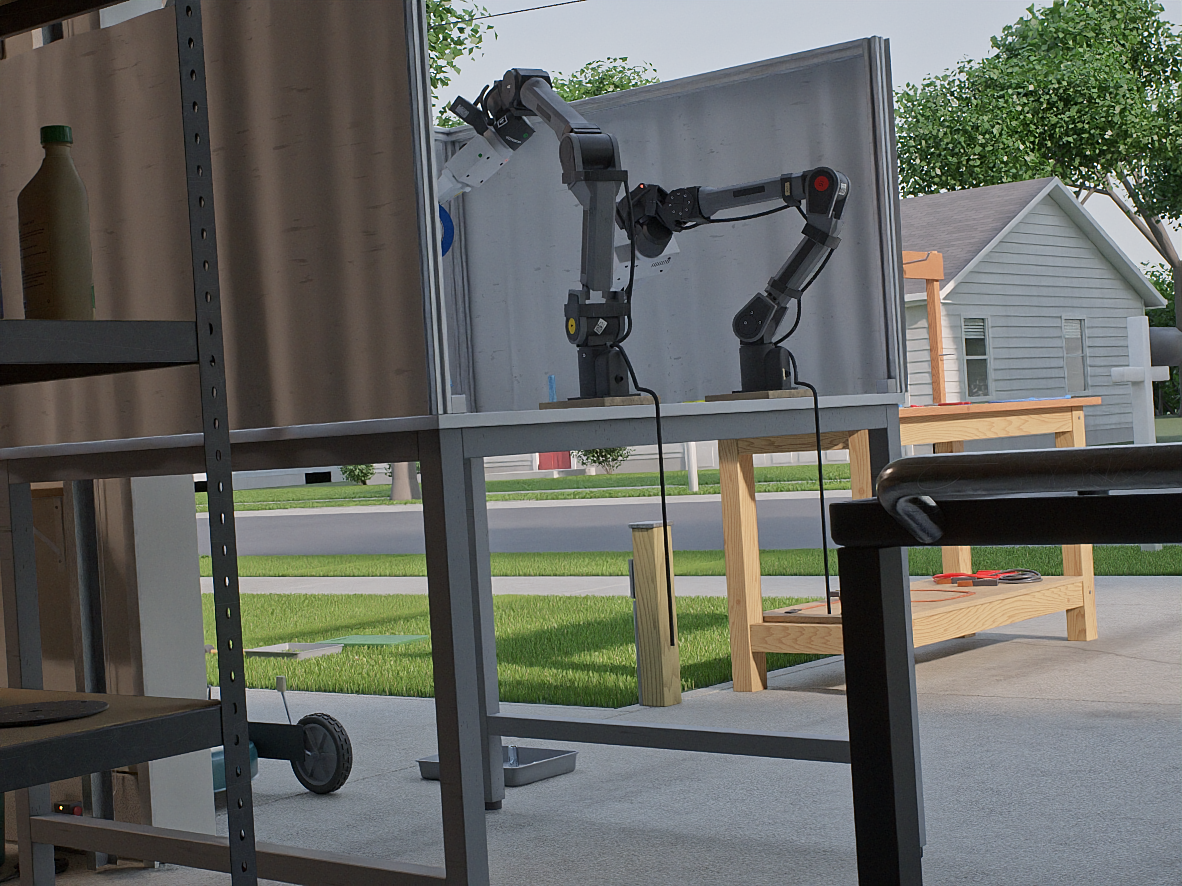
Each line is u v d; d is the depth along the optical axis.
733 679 6.167
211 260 2.316
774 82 3.910
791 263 3.441
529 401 4.397
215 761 4.660
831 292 3.844
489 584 4.461
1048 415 6.756
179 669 4.144
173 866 4.061
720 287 4.023
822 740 3.816
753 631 6.116
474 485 4.438
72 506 4.019
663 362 4.150
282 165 2.923
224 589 2.308
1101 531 0.994
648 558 5.929
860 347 3.796
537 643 7.767
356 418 2.858
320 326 2.890
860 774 1.100
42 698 2.475
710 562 11.665
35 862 3.531
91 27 4.067
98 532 4.153
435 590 2.793
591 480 33.550
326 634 8.820
